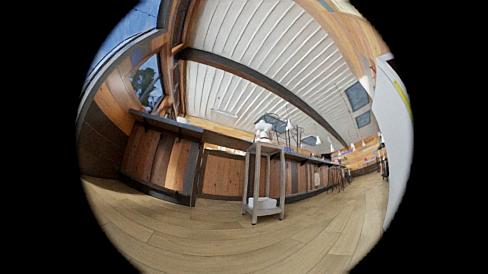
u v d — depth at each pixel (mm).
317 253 196
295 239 427
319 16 538
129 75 527
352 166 5560
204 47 1799
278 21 1115
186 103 3716
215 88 3036
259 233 595
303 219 775
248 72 2212
